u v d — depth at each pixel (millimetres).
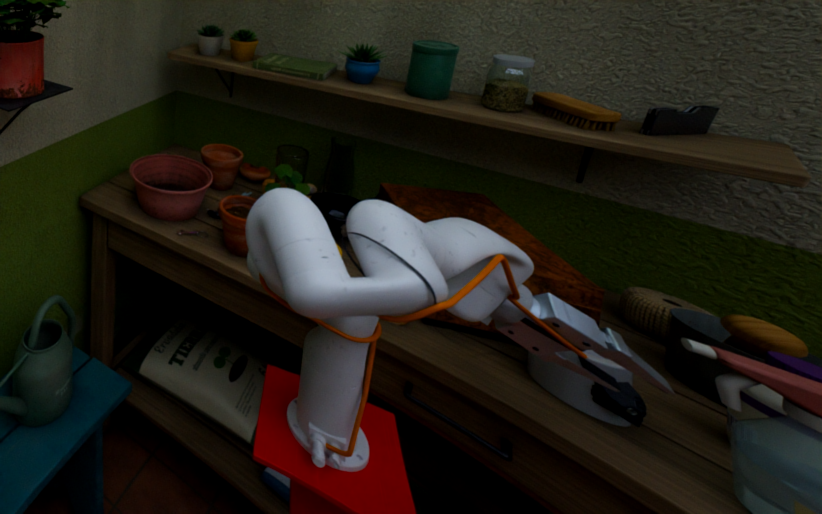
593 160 1347
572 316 962
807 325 1294
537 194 1414
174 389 1749
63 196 1645
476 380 1094
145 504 1701
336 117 1677
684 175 1292
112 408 1493
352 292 716
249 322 2026
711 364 1154
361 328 945
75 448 1389
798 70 1211
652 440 1068
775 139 1238
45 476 1313
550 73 1351
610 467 1013
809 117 1219
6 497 1272
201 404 1696
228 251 1431
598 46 1302
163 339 1889
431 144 1528
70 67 1555
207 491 1741
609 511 1058
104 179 1790
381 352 1199
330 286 719
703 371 1163
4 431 1415
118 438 1884
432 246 801
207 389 1700
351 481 1001
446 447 1690
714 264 1313
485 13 1398
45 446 1377
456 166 1502
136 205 1636
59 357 1420
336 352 973
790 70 1213
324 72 1534
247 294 1395
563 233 1407
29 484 1296
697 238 1311
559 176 1384
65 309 1505
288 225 784
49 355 1405
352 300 720
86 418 1449
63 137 1592
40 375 1388
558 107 1274
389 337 1167
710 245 1307
